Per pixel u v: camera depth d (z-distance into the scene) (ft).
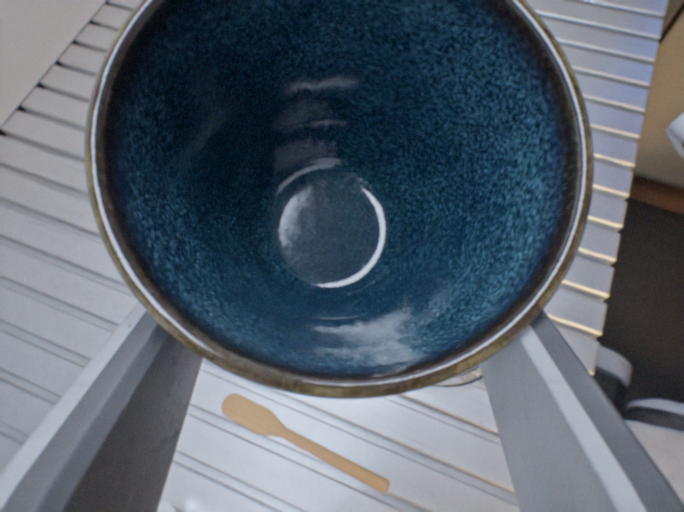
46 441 0.208
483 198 0.377
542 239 0.293
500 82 0.337
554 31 2.052
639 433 2.054
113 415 0.228
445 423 1.432
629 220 4.548
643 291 4.257
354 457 1.408
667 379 3.943
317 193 0.504
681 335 4.082
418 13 0.344
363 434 1.469
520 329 0.259
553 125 0.304
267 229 0.490
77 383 0.243
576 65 1.968
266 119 0.431
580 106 0.287
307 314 0.424
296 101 0.431
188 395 0.327
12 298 1.685
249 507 1.371
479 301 0.310
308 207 0.500
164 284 0.267
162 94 0.318
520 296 0.273
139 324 0.292
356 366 0.276
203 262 0.354
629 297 4.242
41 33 2.047
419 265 0.441
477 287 0.329
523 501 0.269
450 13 0.332
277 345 0.302
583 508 0.199
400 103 0.420
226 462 1.423
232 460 1.425
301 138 0.472
